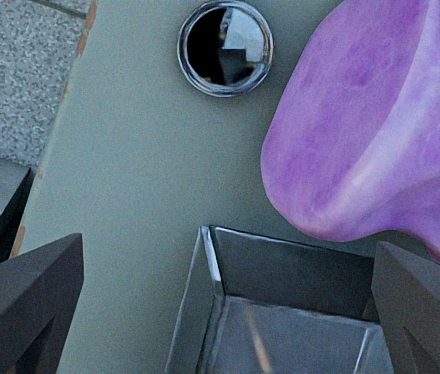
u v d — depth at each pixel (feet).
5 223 3.067
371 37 0.834
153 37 1.006
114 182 1.047
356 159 0.761
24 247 1.060
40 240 1.059
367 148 0.754
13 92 3.334
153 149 1.041
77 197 1.049
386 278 0.479
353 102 0.811
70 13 3.274
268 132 0.971
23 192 3.432
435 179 0.808
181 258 1.079
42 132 3.383
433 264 0.453
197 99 1.029
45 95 3.347
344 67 0.856
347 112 0.812
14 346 0.387
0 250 2.969
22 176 3.247
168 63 1.015
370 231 0.863
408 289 0.441
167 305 1.094
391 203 0.833
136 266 1.078
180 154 1.045
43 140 3.392
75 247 0.484
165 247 1.074
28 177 3.418
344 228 0.800
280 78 1.030
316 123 0.857
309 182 0.827
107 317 1.092
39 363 0.429
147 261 1.077
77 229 1.059
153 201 1.057
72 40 3.301
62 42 3.300
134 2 0.994
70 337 1.095
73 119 1.024
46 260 0.443
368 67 0.814
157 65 1.015
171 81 1.021
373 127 0.759
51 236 1.059
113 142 1.035
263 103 1.036
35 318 0.416
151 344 1.107
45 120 3.372
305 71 0.936
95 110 1.023
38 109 3.359
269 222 1.076
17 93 3.337
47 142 1.034
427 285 0.419
